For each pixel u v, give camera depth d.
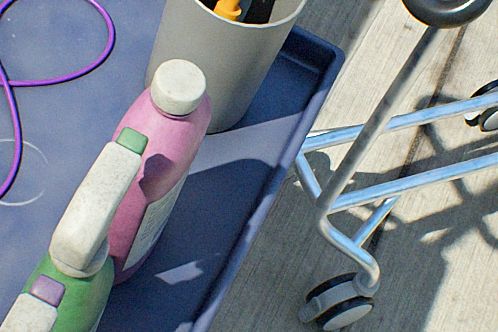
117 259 0.889
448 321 2.041
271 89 1.091
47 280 0.655
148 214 0.836
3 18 1.052
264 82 1.094
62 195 0.971
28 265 0.928
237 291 1.961
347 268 2.044
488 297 2.092
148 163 0.785
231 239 0.992
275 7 1.000
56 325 0.765
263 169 1.040
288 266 2.014
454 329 2.036
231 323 1.925
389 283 2.051
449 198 2.188
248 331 1.926
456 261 2.115
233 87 0.977
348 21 2.360
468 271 2.111
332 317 1.891
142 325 0.928
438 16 1.101
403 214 2.139
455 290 2.081
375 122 1.556
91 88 1.037
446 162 2.233
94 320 0.797
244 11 0.988
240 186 1.024
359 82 2.281
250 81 0.981
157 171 0.788
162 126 0.782
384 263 2.071
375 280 1.874
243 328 1.926
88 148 1.002
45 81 1.021
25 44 1.043
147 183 0.792
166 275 0.958
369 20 1.527
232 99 0.996
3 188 0.953
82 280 0.753
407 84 1.476
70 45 1.056
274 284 1.987
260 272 1.992
